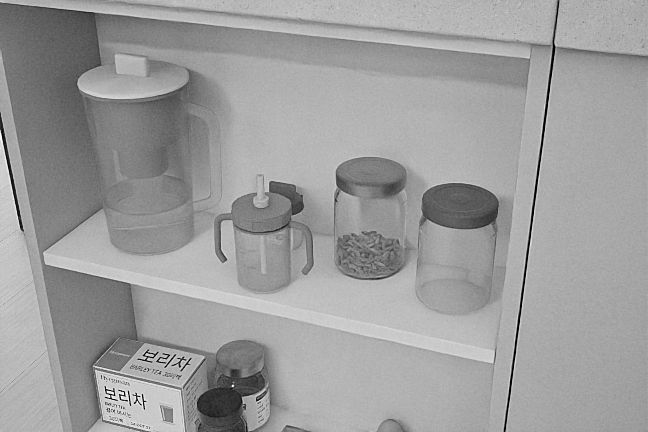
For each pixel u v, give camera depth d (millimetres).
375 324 932
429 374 1158
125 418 1239
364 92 1004
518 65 923
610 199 764
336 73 1006
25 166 1015
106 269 1044
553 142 760
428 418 1193
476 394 1144
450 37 751
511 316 857
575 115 741
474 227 894
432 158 1010
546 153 767
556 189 779
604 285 804
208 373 1314
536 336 857
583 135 747
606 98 725
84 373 1211
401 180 967
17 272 1916
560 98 740
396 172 984
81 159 1118
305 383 1249
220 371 1199
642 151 734
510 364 884
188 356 1229
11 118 982
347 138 1040
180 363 1214
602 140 743
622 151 741
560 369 864
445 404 1171
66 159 1088
